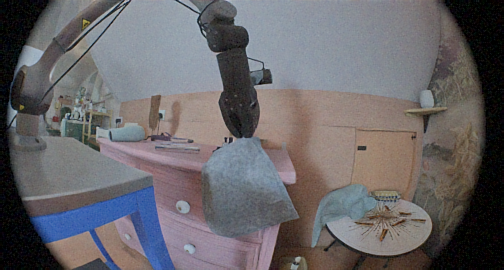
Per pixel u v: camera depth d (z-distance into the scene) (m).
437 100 0.333
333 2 0.379
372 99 0.665
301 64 0.675
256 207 0.265
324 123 0.739
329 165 0.709
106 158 0.146
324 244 0.635
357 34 0.456
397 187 0.565
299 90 0.790
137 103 1.140
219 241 0.291
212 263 0.300
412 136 0.565
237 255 0.269
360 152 0.690
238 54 0.249
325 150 0.724
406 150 0.577
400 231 0.184
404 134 0.594
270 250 0.266
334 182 0.689
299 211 0.720
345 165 0.683
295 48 0.618
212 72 0.821
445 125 0.266
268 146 0.807
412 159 0.547
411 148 0.561
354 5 0.347
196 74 0.849
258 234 0.274
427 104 0.399
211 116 0.912
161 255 0.109
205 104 0.932
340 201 0.508
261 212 0.261
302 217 0.709
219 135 0.886
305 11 0.460
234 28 0.229
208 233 0.308
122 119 1.201
